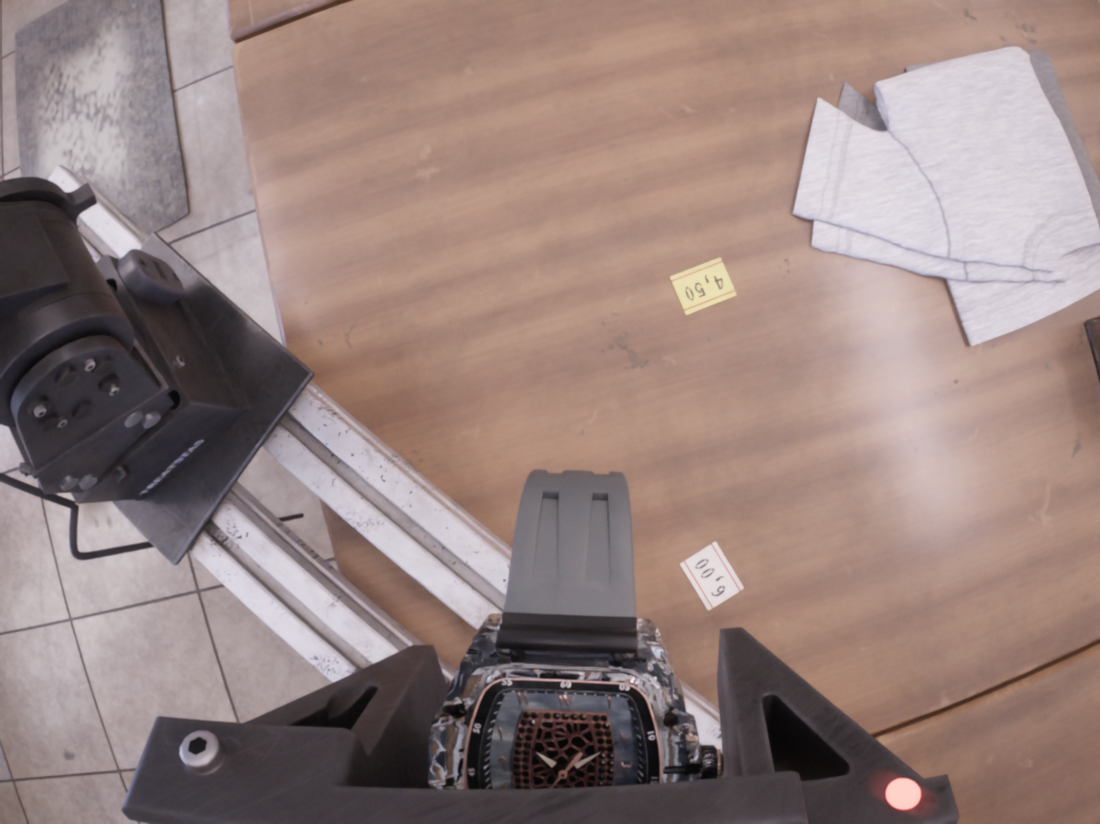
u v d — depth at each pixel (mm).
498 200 468
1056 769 422
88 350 260
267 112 482
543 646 126
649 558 450
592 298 461
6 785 1414
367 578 460
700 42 466
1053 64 449
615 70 468
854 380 448
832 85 459
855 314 450
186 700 1396
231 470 422
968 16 455
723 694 136
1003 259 426
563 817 85
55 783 1406
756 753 115
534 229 466
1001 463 438
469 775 126
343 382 468
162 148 1458
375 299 469
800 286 453
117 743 1401
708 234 459
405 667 134
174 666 1401
